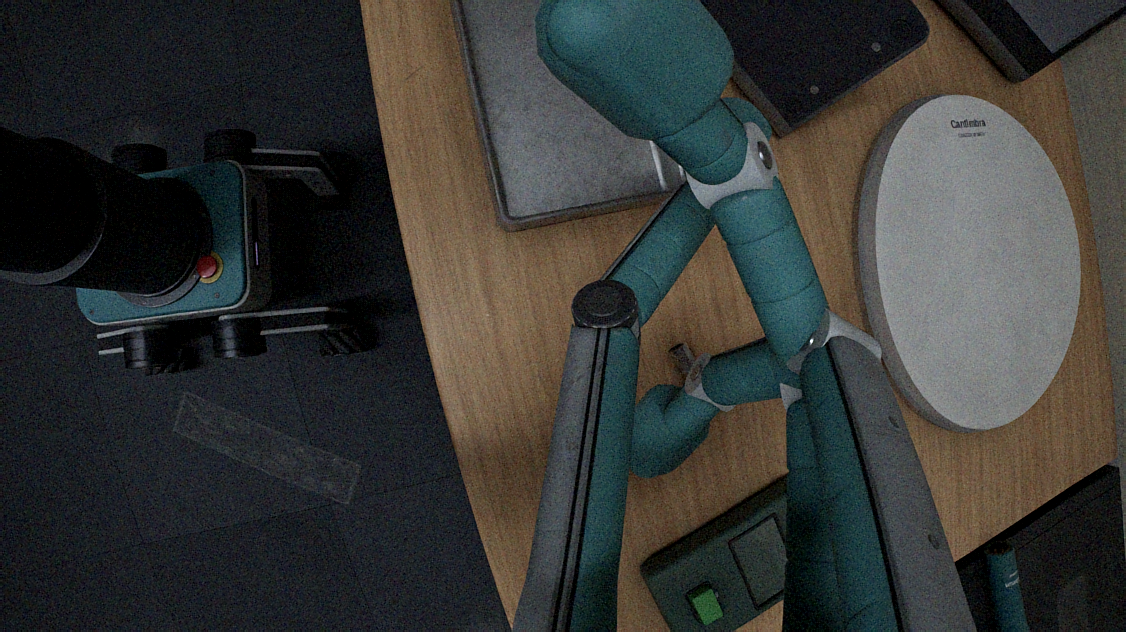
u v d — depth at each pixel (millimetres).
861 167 328
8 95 911
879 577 56
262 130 1045
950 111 322
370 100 1097
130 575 985
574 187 283
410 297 1128
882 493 64
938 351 319
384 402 1120
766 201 89
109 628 973
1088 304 394
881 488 64
